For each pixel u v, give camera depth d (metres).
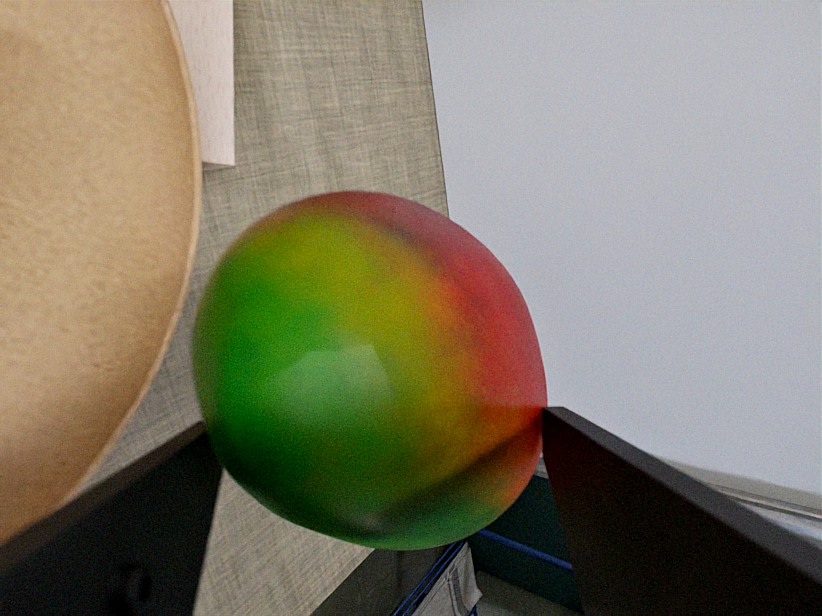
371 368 0.074
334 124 0.321
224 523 0.282
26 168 0.171
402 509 0.081
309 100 0.305
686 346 0.346
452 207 0.418
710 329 0.333
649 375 0.367
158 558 0.074
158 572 0.074
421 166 0.391
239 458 0.075
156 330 0.180
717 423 0.350
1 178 0.167
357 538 0.085
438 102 0.394
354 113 0.333
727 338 0.329
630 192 0.335
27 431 0.166
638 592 0.067
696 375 0.348
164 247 0.186
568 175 0.355
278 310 0.074
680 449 0.372
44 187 0.174
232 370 0.073
